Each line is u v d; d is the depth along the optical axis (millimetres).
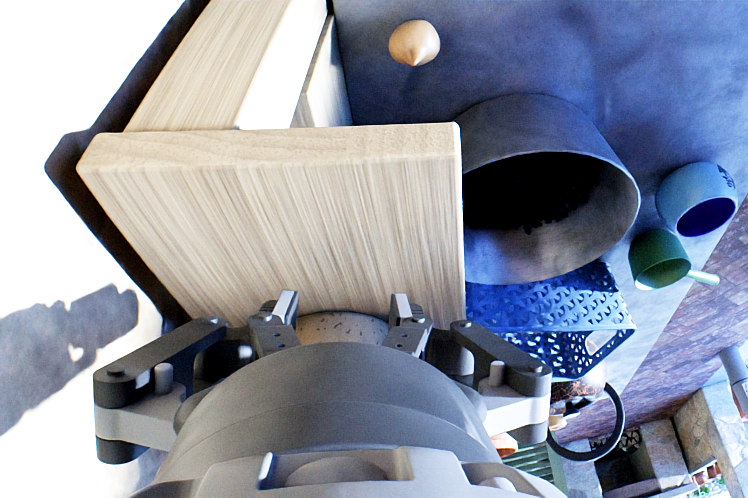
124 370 93
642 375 4181
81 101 162
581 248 532
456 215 217
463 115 453
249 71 216
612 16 439
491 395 141
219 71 211
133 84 201
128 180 151
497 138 399
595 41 453
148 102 185
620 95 508
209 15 243
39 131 136
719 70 526
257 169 167
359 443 61
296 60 277
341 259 215
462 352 175
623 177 483
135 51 203
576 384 788
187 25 258
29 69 131
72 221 151
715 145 615
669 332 3565
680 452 5559
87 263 157
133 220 163
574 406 847
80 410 134
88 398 140
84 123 164
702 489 5446
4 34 118
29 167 129
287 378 77
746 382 4110
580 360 816
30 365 114
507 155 377
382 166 185
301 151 175
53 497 105
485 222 527
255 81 213
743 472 4518
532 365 149
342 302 239
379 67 402
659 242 679
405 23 367
